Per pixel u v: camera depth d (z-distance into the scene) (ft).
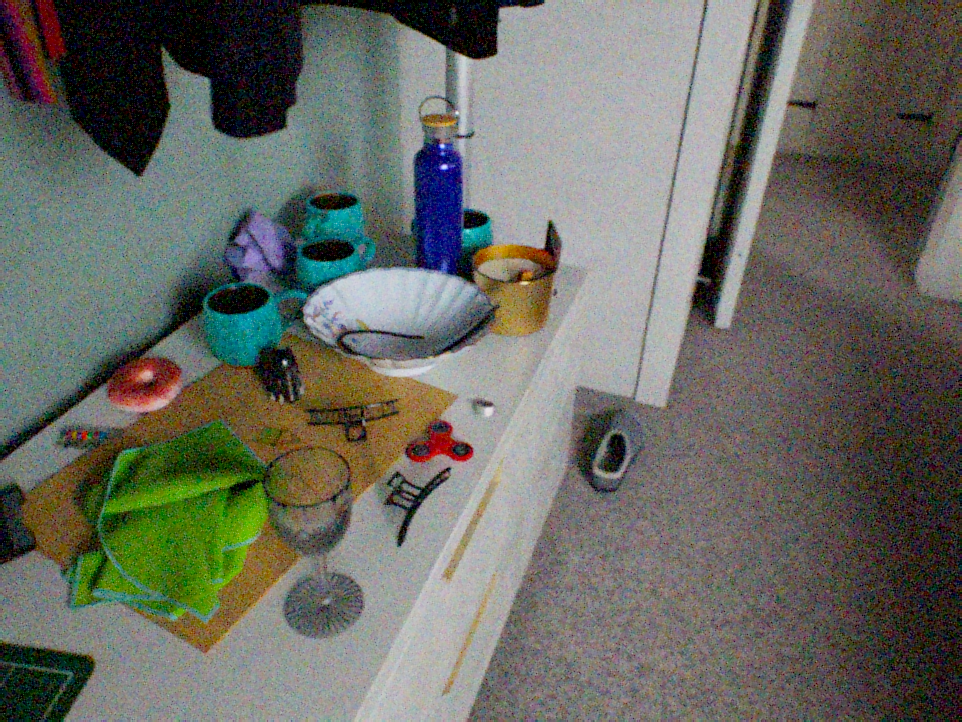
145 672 2.031
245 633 2.140
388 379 3.148
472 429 2.915
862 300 7.693
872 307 7.579
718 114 4.777
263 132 1.663
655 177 5.163
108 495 2.498
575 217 5.523
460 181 3.360
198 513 2.402
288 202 4.392
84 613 2.179
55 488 2.571
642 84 4.870
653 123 4.976
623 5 4.661
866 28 10.249
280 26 1.613
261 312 3.032
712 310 7.437
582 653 4.224
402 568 2.347
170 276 3.571
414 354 3.240
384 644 2.123
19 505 2.482
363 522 2.501
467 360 3.305
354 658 2.084
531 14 4.875
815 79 10.784
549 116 5.190
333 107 4.637
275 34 1.607
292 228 4.494
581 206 5.461
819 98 10.895
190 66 1.805
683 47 4.671
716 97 4.728
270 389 3.013
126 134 1.933
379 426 2.893
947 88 10.296
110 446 2.754
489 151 5.479
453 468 2.730
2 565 2.312
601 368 6.151
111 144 1.921
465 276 3.929
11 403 2.880
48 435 2.815
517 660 4.176
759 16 10.607
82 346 3.152
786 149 11.415
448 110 3.910
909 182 10.551
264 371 3.169
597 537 4.940
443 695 2.865
